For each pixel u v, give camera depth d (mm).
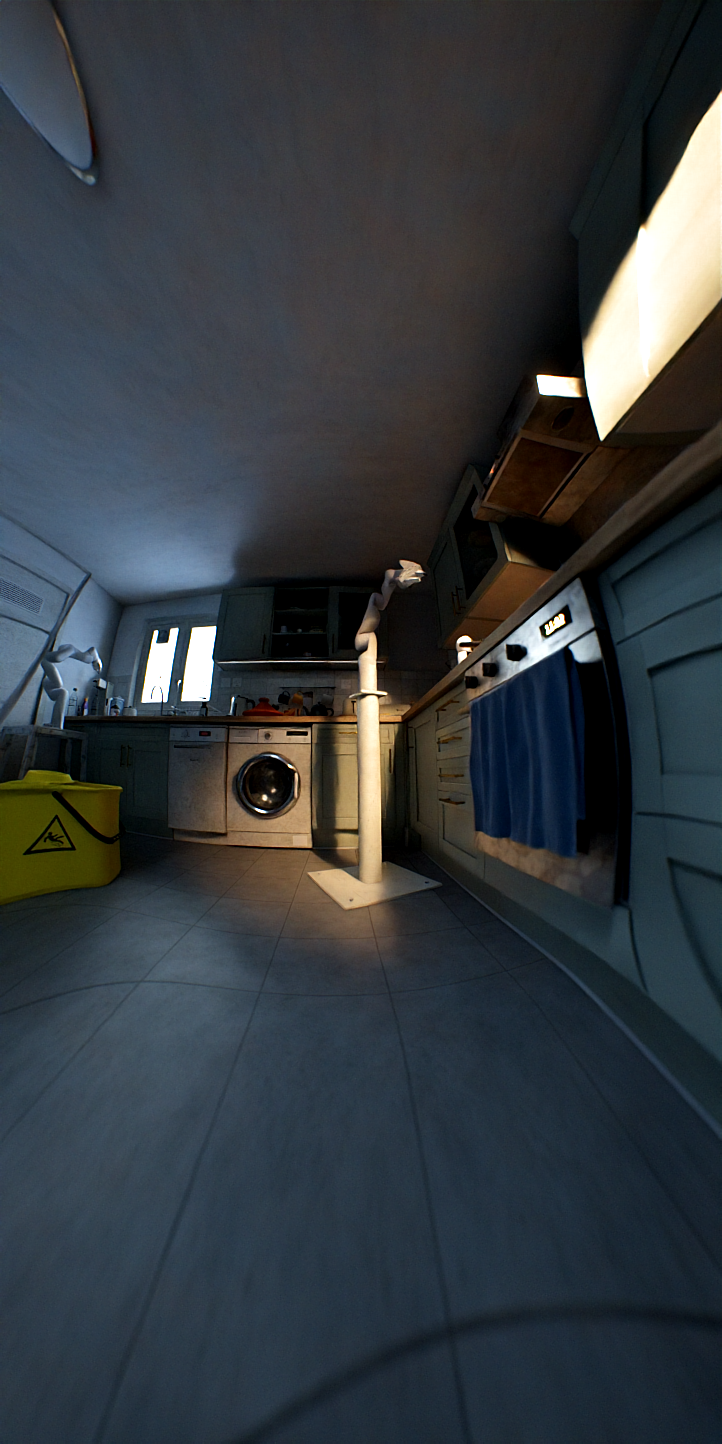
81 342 908
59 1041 404
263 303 803
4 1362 255
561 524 1106
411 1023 424
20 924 661
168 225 751
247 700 2433
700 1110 338
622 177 629
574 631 486
